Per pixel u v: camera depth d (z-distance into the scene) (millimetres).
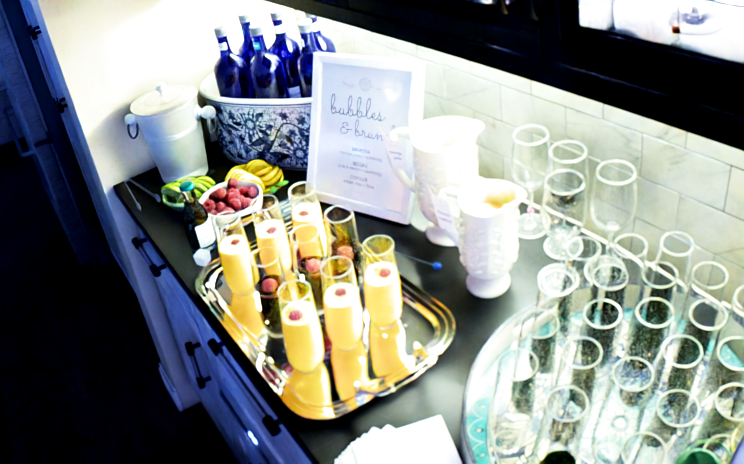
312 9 971
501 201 855
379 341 863
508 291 838
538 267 850
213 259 1225
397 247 1051
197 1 1616
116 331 2383
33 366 2321
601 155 799
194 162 1519
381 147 1153
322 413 769
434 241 1015
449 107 1166
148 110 1488
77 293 2701
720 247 590
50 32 1540
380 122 1156
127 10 1576
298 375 864
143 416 1917
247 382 1092
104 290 2664
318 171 1284
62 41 1551
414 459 627
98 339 2369
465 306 853
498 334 718
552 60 526
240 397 1206
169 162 1518
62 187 2672
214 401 1567
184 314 1464
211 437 1743
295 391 834
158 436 1814
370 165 1174
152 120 1479
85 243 2751
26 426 2017
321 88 1278
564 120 865
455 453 607
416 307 892
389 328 879
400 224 1107
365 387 757
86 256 2765
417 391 749
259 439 1135
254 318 1021
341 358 863
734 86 332
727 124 342
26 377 2269
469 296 868
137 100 1568
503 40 588
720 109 347
